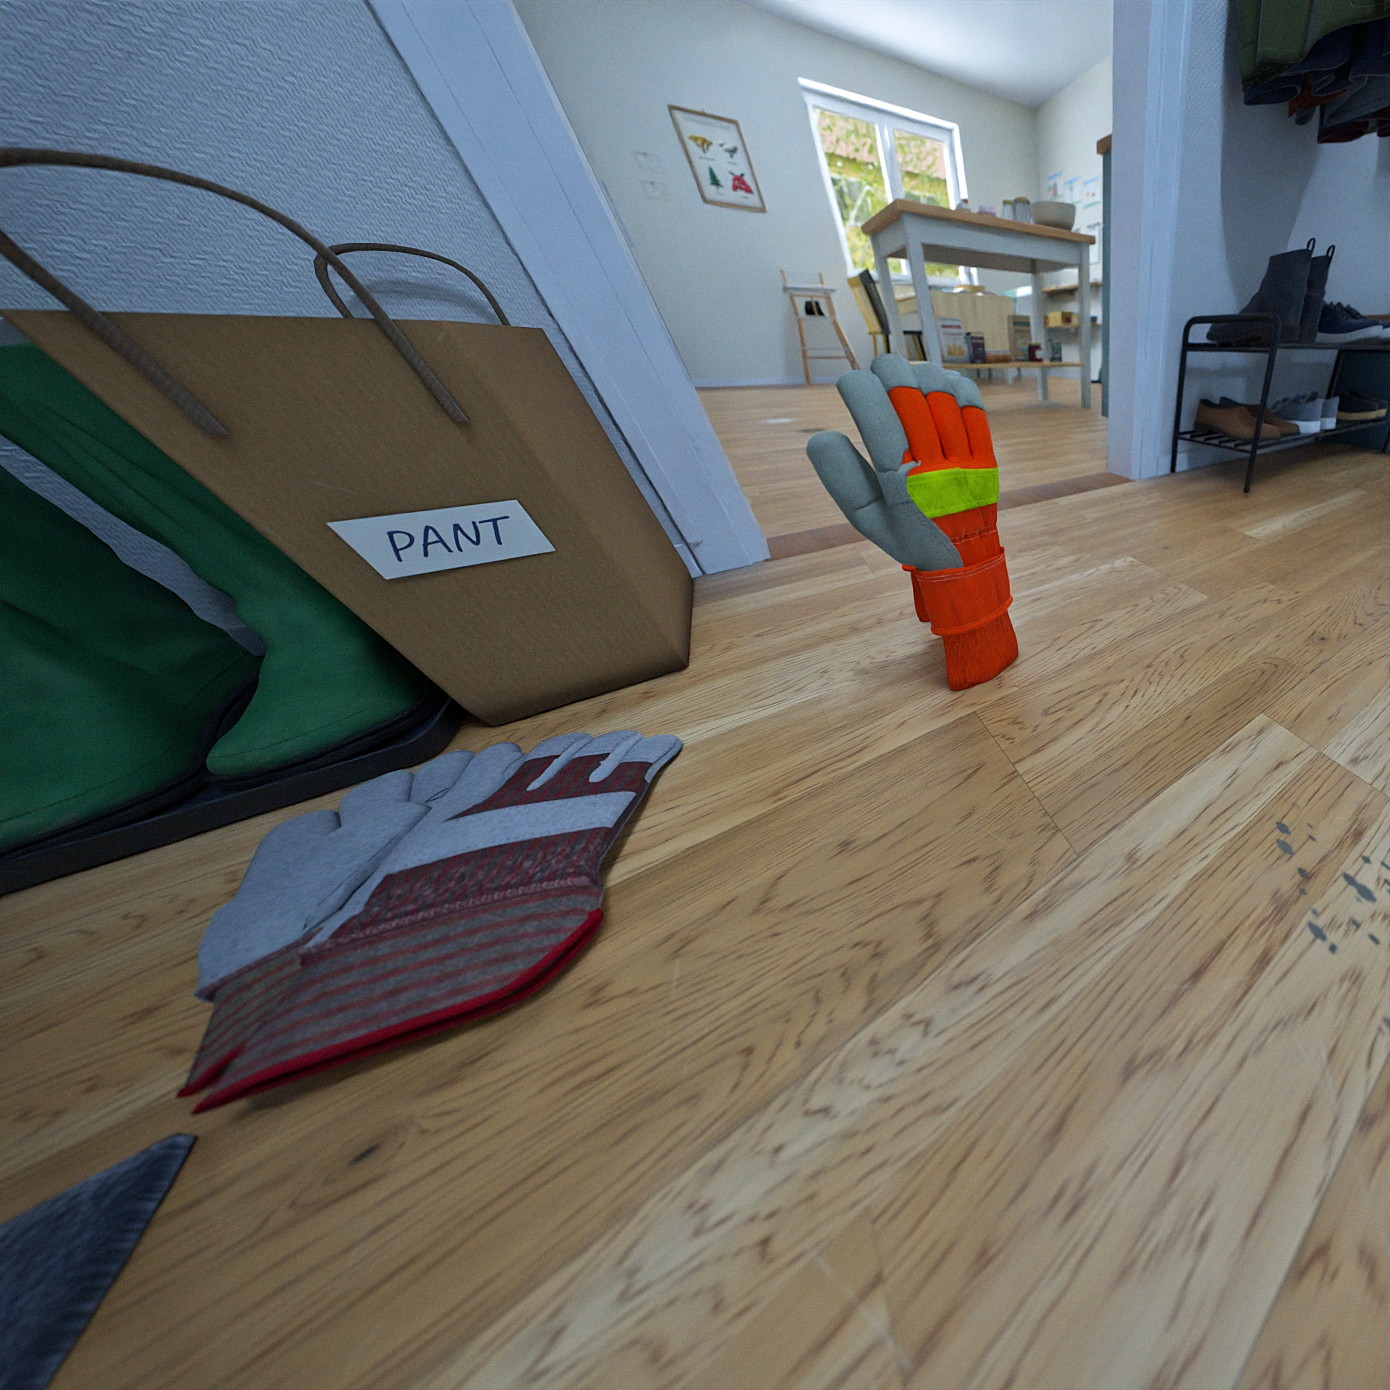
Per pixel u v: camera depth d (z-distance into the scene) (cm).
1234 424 117.8
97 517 43.0
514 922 27.4
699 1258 19.0
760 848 34.4
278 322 29.4
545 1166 21.1
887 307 241.1
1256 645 58.7
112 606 38.6
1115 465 133.8
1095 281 461.5
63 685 35.9
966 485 39.2
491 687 43.1
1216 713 47.7
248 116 39.6
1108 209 140.2
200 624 43.4
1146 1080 23.7
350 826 33.1
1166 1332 17.7
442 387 34.2
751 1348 17.3
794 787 39.2
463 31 43.3
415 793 36.9
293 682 41.0
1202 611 66.1
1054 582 73.7
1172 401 126.9
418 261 47.5
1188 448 140.3
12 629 34.7
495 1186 20.6
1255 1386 16.8
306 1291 18.2
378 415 33.1
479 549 38.8
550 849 30.8
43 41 34.2
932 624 44.8
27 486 40.5
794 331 412.3
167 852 33.7
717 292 371.0
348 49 41.0
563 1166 21.1
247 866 32.9
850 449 35.7
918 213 188.6
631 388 60.3
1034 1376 16.9
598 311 55.7
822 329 424.3
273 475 31.5
